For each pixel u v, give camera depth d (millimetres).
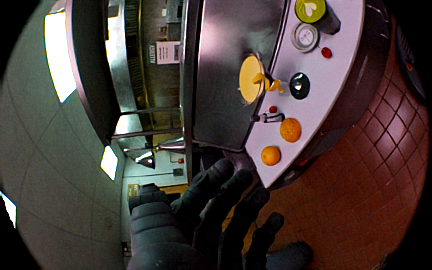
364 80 252
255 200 85
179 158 3207
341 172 788
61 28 422
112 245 1266
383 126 382
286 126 341
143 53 2353
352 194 634
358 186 589
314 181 1100
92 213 1152
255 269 53
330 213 829
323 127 374
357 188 595
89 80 427
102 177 1723
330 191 884
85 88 403
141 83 2722
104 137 555
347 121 433
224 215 80
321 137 545
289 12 243
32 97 343
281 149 415
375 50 146
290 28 269
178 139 797
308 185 1179
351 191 651
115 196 2022
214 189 80
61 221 520
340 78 181
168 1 1269
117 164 2435
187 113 596
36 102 415
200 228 70
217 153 812
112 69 1523
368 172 511
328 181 924
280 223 70
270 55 368
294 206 1362
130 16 1532
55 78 652
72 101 1060
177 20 1526
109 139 601
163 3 1680
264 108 484
